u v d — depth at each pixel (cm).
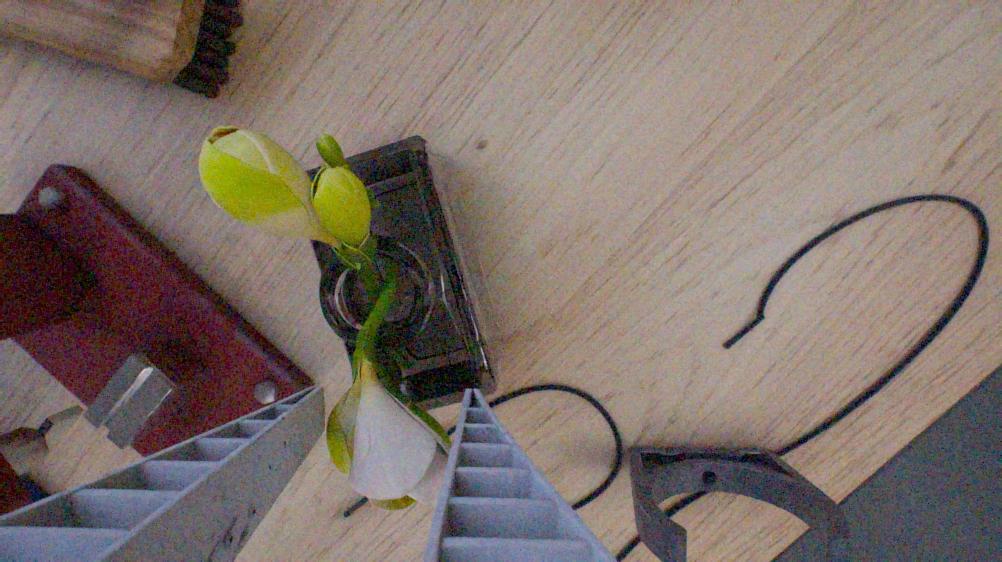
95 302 26.5
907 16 22.9
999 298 24.0
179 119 26.5
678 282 25.3
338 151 14.6
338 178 12.8
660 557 19.8
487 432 12.8
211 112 26.3
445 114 25.3
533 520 9.0
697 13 23.7
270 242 26.9
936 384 24.7
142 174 27.1
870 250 24.3
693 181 24.6
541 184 25.3
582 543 7.8
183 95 26.4
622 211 25.1
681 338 25.6
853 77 23.4
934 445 103.0
